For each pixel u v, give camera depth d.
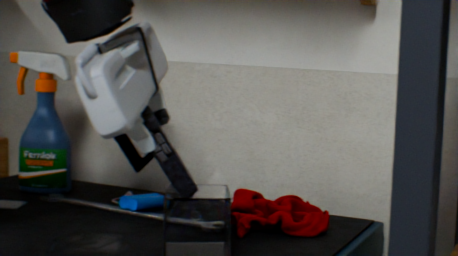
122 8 0.753
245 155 1.133
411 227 0.575
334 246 0.886
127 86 0.744
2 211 0.959
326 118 1.085
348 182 1.080
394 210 0.578
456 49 1.015
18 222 0.909
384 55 1.050
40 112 1.073
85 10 0.725
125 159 1.208
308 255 0.842
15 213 0.954
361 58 1.061
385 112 1.055
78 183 1.175
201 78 1.150
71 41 0.745
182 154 1.170
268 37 1.108
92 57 0.722
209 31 1.140
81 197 1.075
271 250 0.855
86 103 0.703
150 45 0.857
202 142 1.157
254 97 1.122
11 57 1.073
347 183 1.080
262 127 1.120
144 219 0.967
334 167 1.086
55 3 0.723
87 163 1.234
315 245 0.886
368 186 1.070
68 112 1.241
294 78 1.098
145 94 0.783
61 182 1.080
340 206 1.086
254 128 1.125
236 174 1.140
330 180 1.089
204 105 1.151
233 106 1.135
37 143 1.068
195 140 1.161
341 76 1.073
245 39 1.121
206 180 1.159
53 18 0.745
